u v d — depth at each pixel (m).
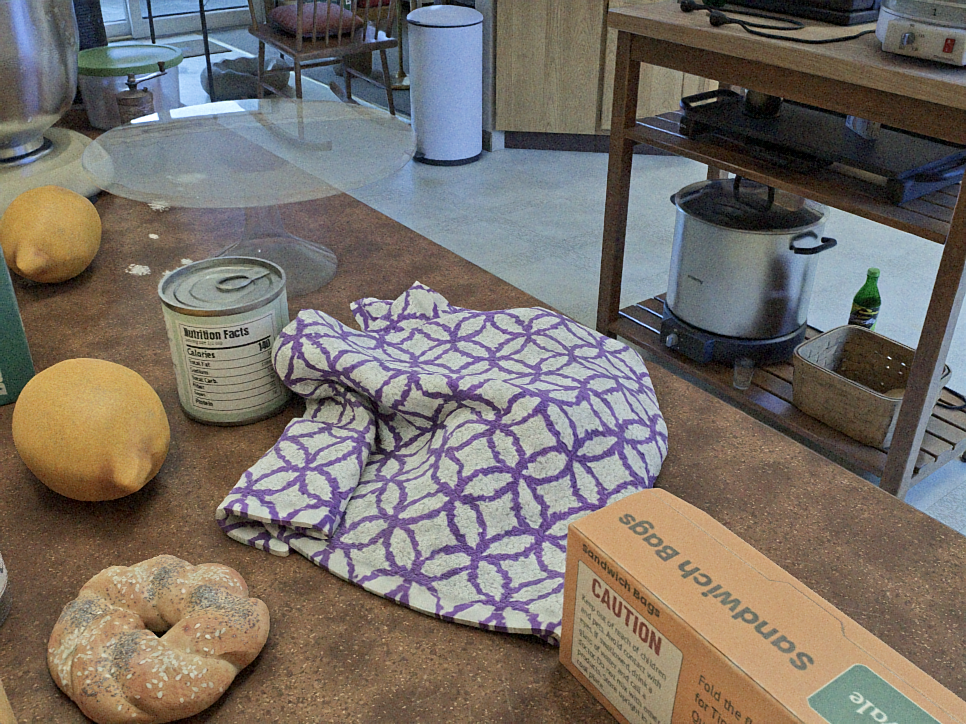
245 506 0.471
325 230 0.843
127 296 0.726
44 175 0.867
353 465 0.496
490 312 0.603
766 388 2.094
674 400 0.599
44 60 0.835
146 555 0.471
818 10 1.889
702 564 0.352
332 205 0.897
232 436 0.562
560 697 0.396
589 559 0.367
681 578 0.345
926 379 1.685
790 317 2.121
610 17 2.012
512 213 3.365
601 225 3.270
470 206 3.424
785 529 0.490
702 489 0.520
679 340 2.189
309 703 0.392
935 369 1.672
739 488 0.520
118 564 0.465
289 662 0.412
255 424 0.573
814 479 0.528
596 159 3.904
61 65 0.858
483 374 0.548
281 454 0.507
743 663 0.310
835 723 0.289
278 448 0.512
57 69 0.854
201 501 0.508
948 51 1.495
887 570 0.463
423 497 0.475
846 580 0.457
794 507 0.506
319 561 0.461
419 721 0.385
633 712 0.370
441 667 0.410
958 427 1.967
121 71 1.062
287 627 0.430
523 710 0.390
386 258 0.790
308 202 0.904
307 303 0.716
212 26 6.254
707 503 0.509
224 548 0.476
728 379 2.126
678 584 0.342
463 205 3.432
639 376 0.581
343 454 0.499
